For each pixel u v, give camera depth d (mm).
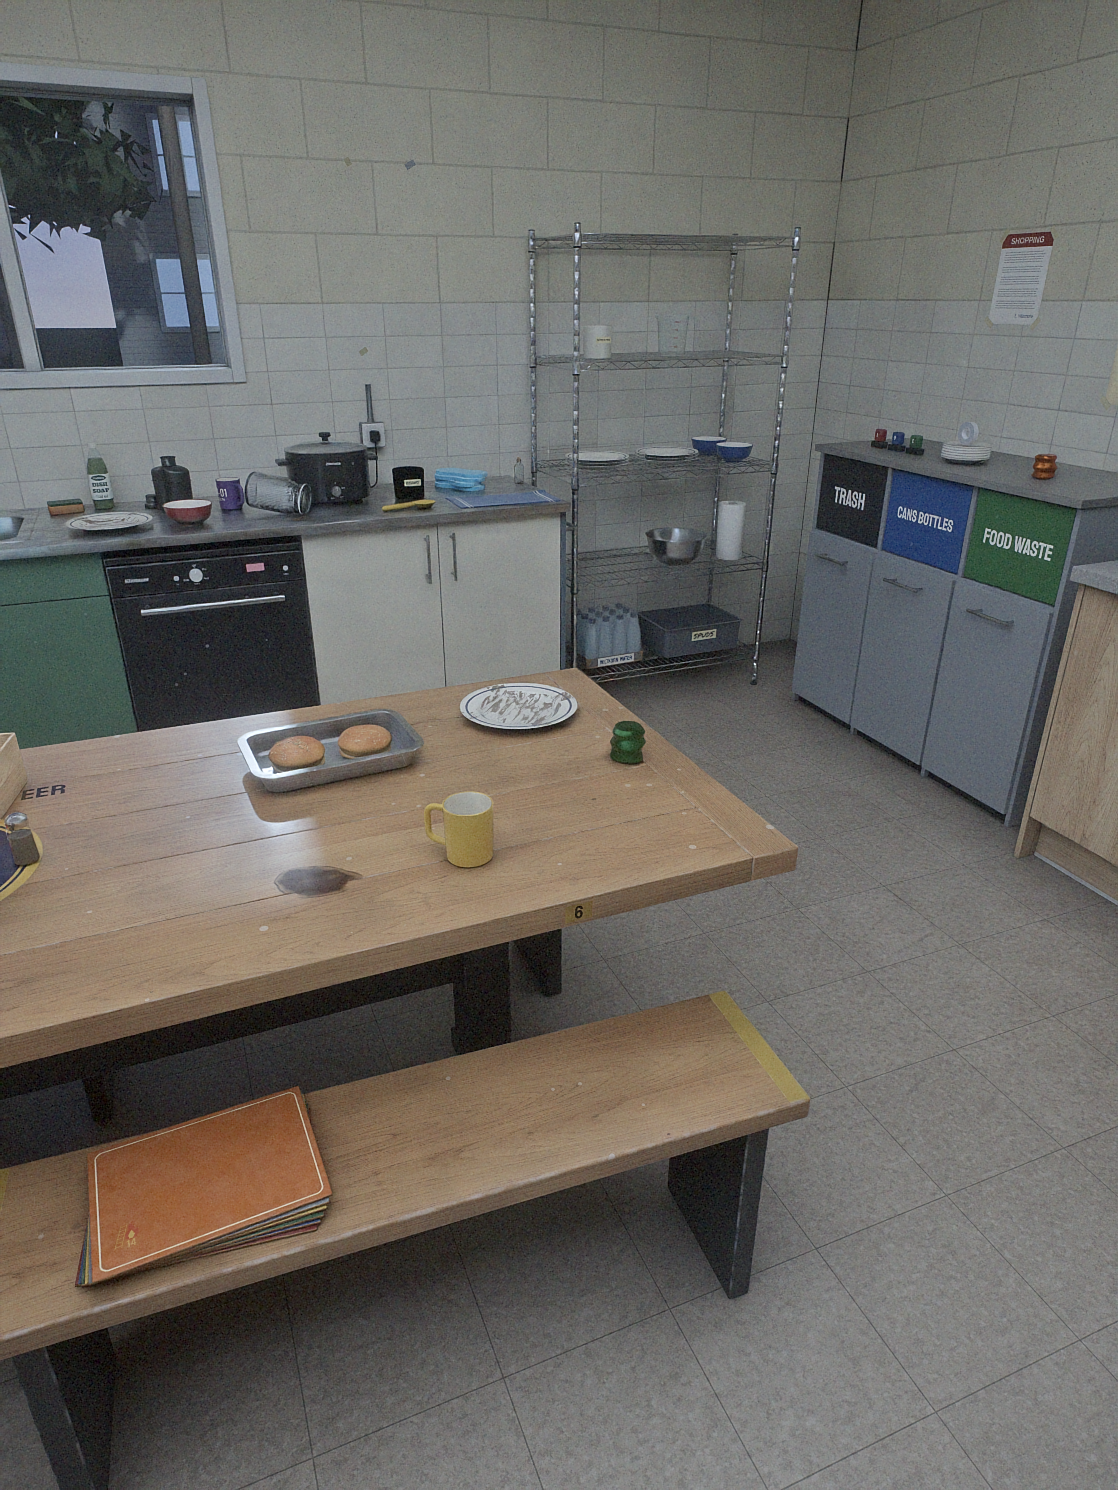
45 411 3279
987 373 3501
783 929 2655
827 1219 1827
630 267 3836
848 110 3921
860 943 2598
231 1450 1469
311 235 3372
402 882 1498
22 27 2878
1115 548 2828
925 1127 2027
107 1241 1250
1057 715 2763
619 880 1501
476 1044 2046
